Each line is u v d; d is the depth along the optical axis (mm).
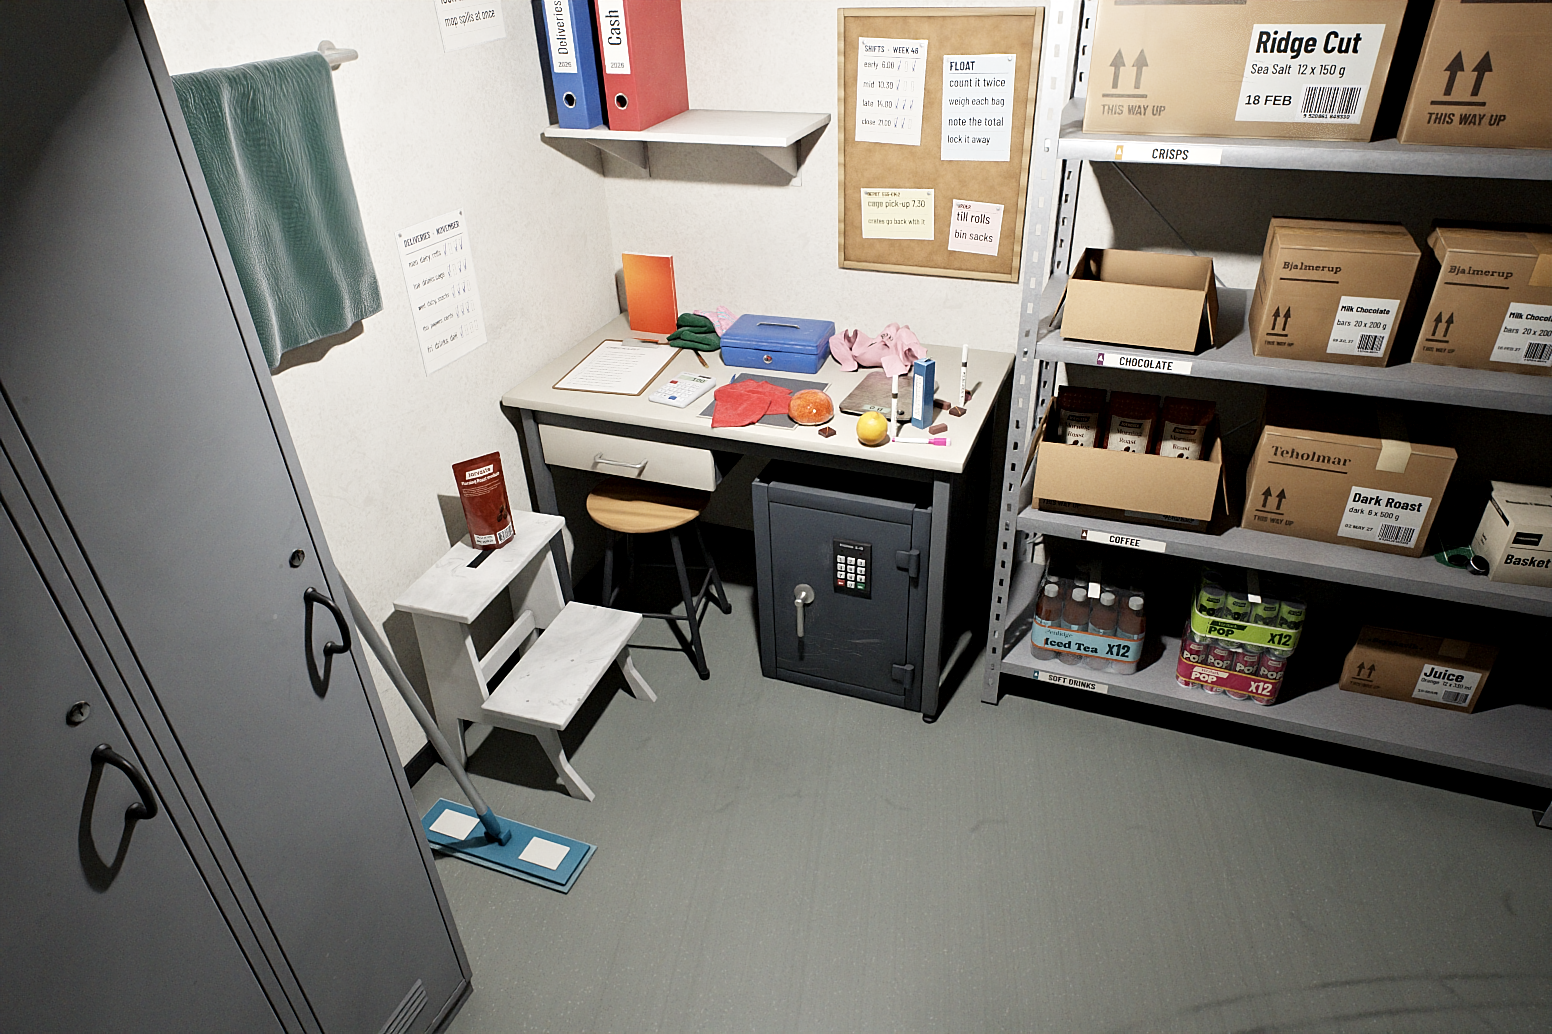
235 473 1137
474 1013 1783
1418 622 2123
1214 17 1593
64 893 1026
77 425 958
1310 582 2459
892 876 2005
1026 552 2714
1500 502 1872
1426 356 1764
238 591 1168
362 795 1432
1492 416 2117
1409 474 1872
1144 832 2078
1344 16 1534
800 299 2570
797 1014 1761
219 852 1206
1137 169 2122
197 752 1151
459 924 1942
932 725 2371
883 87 2211
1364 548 1978
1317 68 1580
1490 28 1472
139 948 1122
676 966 1849
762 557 2333
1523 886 1935
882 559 2208
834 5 2174
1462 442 2165
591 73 2194
